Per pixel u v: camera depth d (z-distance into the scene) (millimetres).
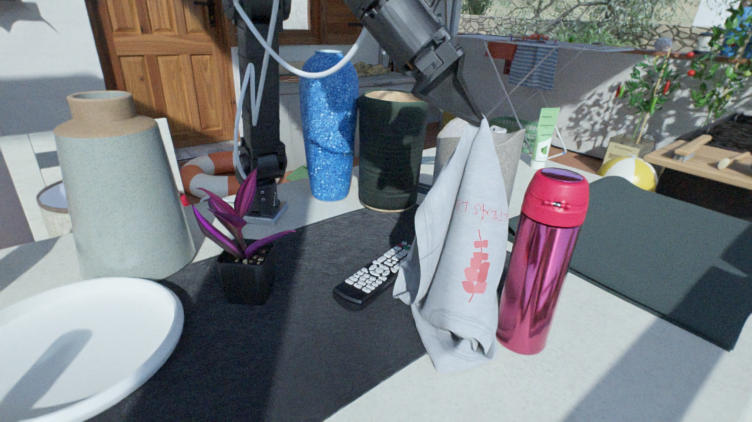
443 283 464
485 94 4261
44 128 2448
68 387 423
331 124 765
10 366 443
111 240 543
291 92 2702
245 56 610
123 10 2567
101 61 2549
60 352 463
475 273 443
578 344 522
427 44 383
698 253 733
